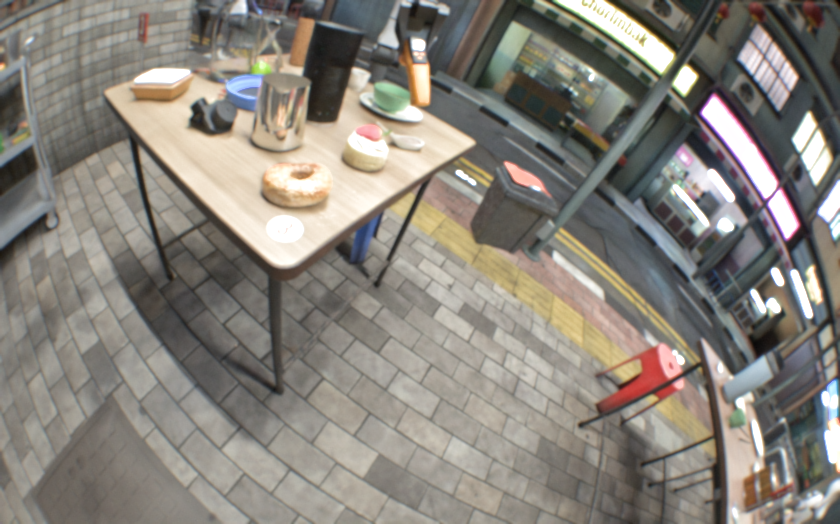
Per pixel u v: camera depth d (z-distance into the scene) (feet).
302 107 1.265
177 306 2.815
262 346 3.042
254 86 1.791
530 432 3.623
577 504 3.032
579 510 2.970
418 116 2.371
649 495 3.416
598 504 3.099
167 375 2.318
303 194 1.110
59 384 1.451
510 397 3.900
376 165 1.528
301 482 2.304
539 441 3.583
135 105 1.179
